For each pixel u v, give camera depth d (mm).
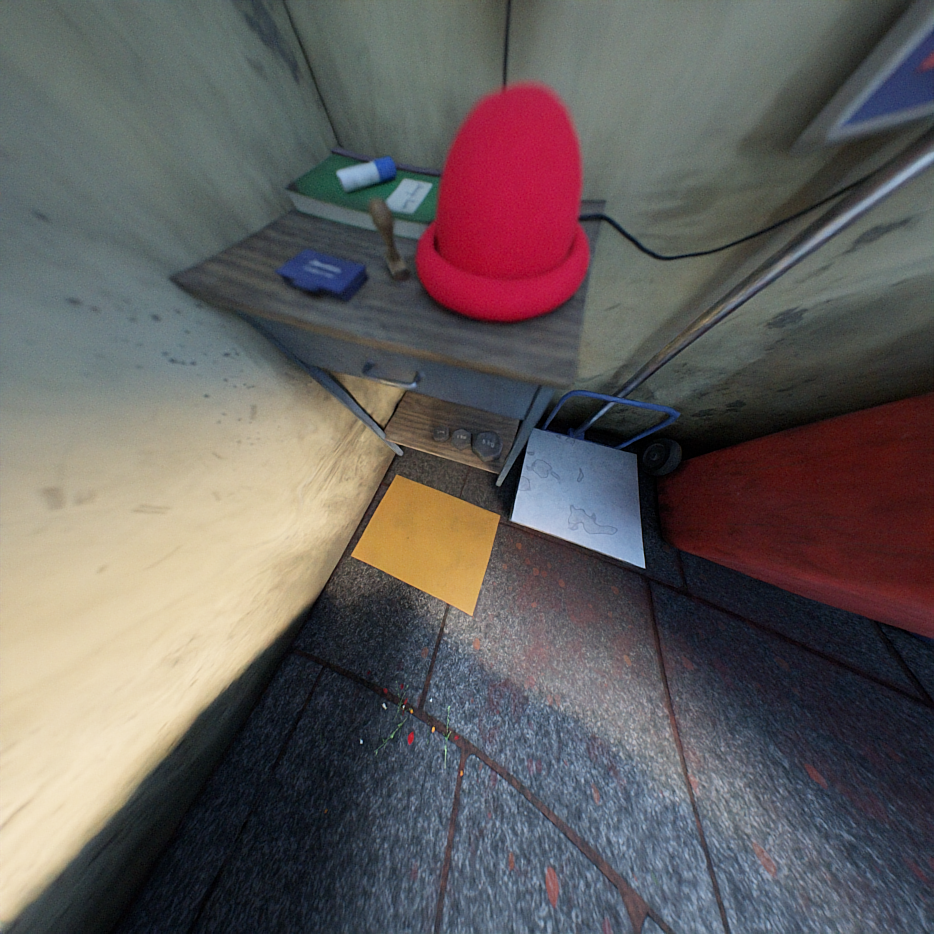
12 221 289
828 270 492
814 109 382
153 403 364
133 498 380
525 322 309
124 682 468
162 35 350
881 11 348
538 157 229
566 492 901
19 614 358
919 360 602
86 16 316
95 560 379
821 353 609
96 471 350
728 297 475
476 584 847
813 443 608
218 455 440
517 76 397
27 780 438
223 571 520
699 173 420
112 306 327
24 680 386
